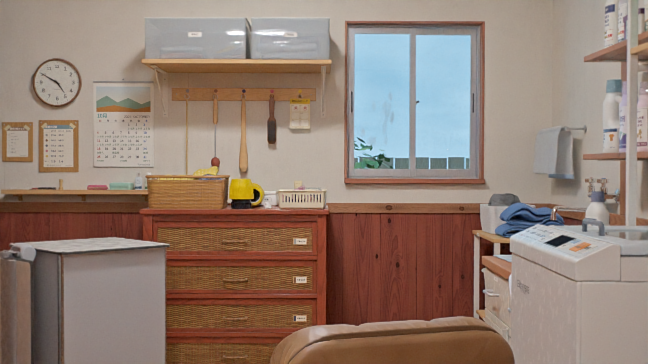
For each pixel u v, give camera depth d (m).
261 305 3.812
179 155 4.248
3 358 3.019
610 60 2.974
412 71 4.310
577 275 1.661
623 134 2.819
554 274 1.822
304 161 4.252
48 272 3.014
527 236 2.120
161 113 4.243
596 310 1.662
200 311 3.812
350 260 4.255
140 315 3.157
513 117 4.254
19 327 2.958
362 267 4.256
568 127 3.970
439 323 1.531
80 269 2.987
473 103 4.338
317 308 3.790
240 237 3.806
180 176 3.777
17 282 2.966
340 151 4.252
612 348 1.664
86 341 3.007
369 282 4.258
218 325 3.810
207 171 3.858
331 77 4.245
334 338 1.447
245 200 3.818
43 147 4.237
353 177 4.328
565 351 1.739
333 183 4.255
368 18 4.240
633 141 2.271
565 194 4.015
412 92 4.312
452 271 4.261
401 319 4.263
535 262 1.967
